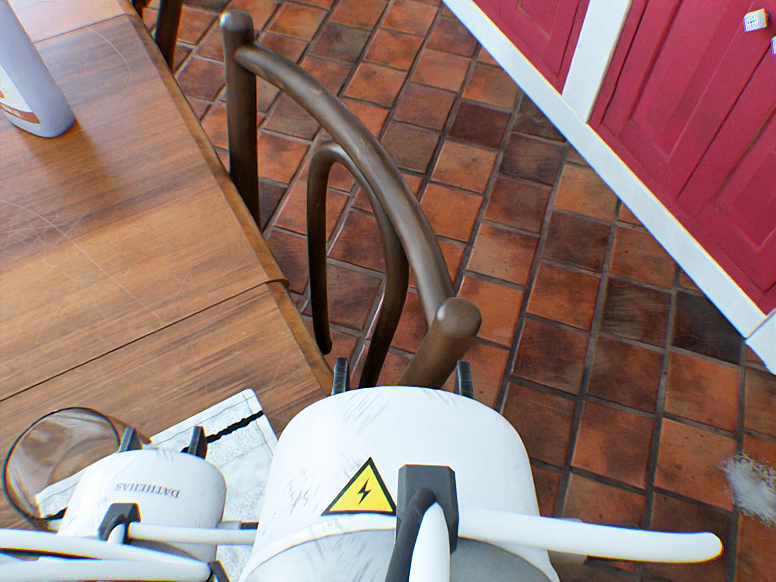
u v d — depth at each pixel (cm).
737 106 118.5
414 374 47.9
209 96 179.2
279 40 191.5
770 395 133.6
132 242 60.3
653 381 135.1
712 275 141.3
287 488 15.8
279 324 55.8
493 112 176.3
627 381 135.1
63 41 75.3
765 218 123.5
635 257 151.5
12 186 63.8
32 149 66.4
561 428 129.7
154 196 63.2
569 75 158.7
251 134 66.2
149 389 52.7
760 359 137.7
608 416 131.1
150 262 59.1
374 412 16.7
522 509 15.5
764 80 111.3
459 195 160.9
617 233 155.1
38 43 75.1
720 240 136.1
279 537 13.5
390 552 12.1
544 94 171.7
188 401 52.1
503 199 160.4
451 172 164.8
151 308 56.6
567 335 140.6
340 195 160.8
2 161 65.5
